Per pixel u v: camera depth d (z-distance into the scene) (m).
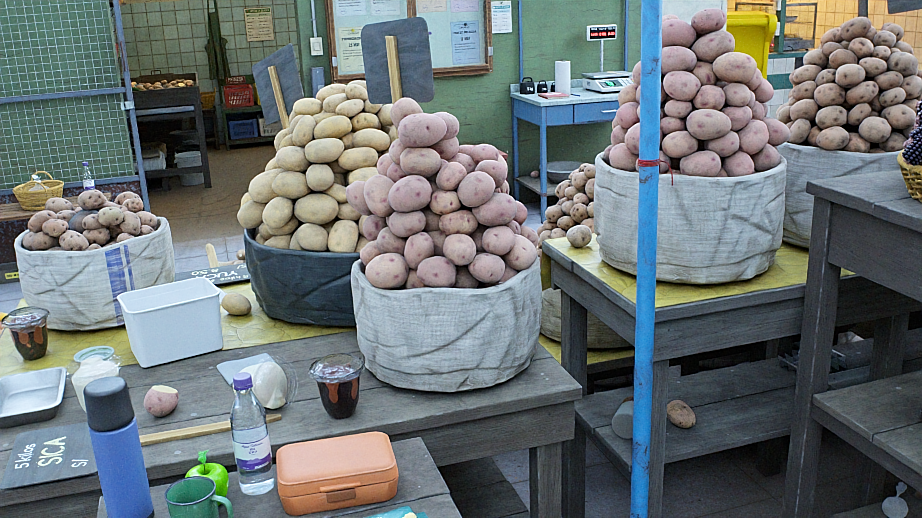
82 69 5.275
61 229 2.184
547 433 1.892
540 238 2.832
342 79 5.721
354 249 2.151
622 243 2.082
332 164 2.199
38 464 1.598
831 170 2.135
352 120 2.227
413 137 1.742
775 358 2.716
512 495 2.331
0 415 1.739
